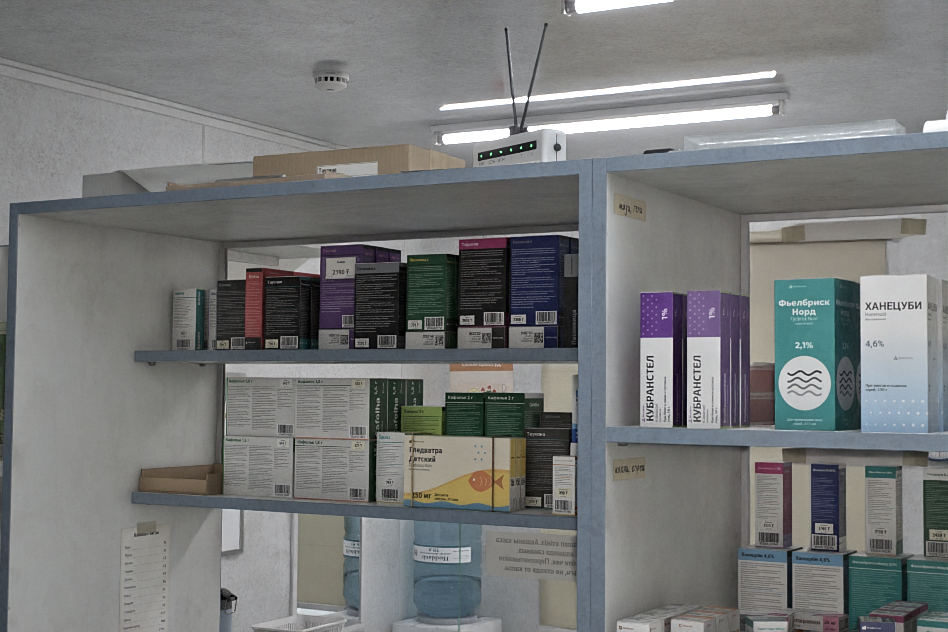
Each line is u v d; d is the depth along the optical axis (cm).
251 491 206.4
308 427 201.9
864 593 171.3
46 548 197.8
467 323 193.2
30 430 195.8
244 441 207.5
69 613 201.3
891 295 138.9
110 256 209.5
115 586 209.1
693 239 173.6
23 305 195.1
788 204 177.2
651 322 151.1
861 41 372.4
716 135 511.7
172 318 220.8
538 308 188.1
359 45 381.3
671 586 165.4
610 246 152.7
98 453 206.7
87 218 198.7
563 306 187.9
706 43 375.9
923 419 136.9
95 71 416.0
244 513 489.6
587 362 152.0
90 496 205.2
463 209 185.0
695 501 172.5
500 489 183.5
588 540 150.9
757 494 181.0
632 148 540.8
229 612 429.6
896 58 391.1
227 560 481.4
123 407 211.2
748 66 402.2
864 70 406.0
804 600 174.8
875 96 441.7
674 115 454.4
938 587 167.2
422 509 187.6
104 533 207.4
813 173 151.8
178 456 221.3
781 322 145.2
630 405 156.4
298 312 203.3
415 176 163.8
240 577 487.1
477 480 185.2
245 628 488.9
